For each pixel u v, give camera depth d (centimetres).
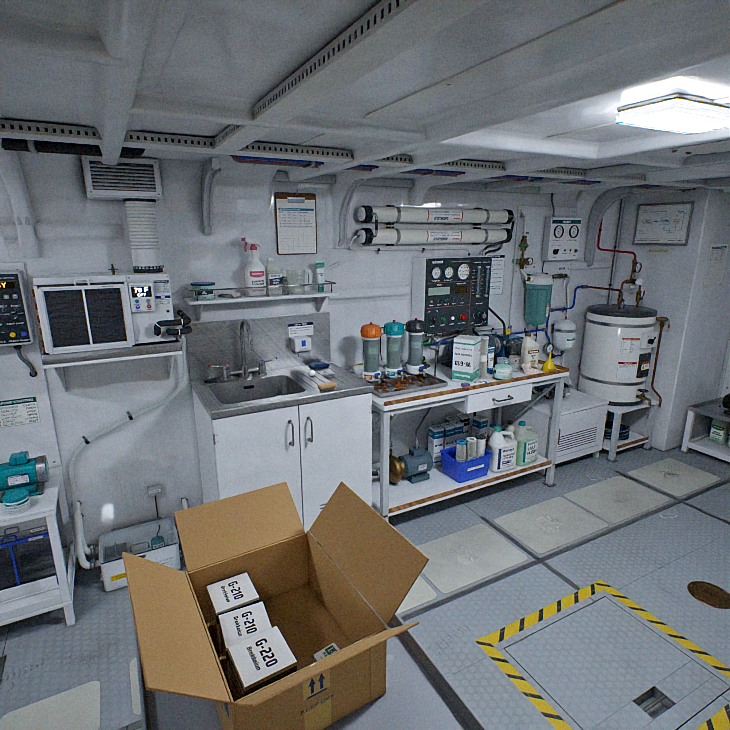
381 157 173.5
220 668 76.0
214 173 212.5
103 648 199.5
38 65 93.3
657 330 369.0
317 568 108.1
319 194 263.8
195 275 243.5
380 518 98.3
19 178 188.0
